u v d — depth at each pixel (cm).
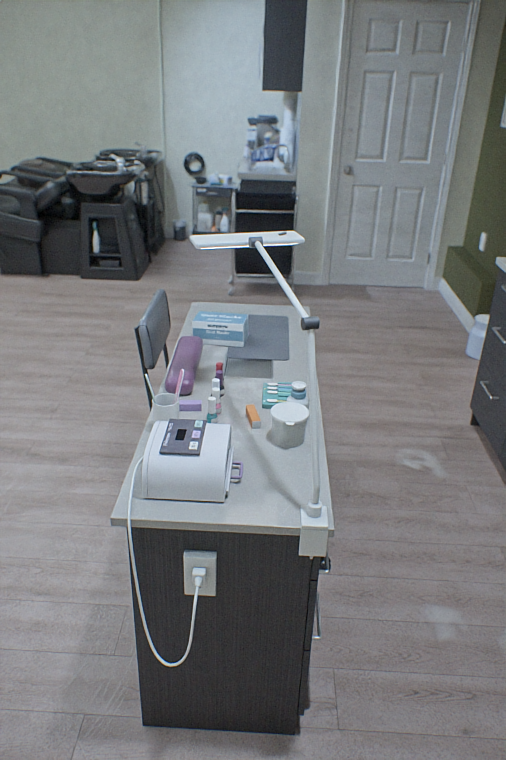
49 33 572.6
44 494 262.2
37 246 513.8
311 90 459.3
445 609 212.5
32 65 585.4
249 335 229.2
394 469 286.0
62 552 231.7
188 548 141.8
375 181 487.0
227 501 142.4
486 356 299.0
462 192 487.6
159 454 141.0
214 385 179.3
